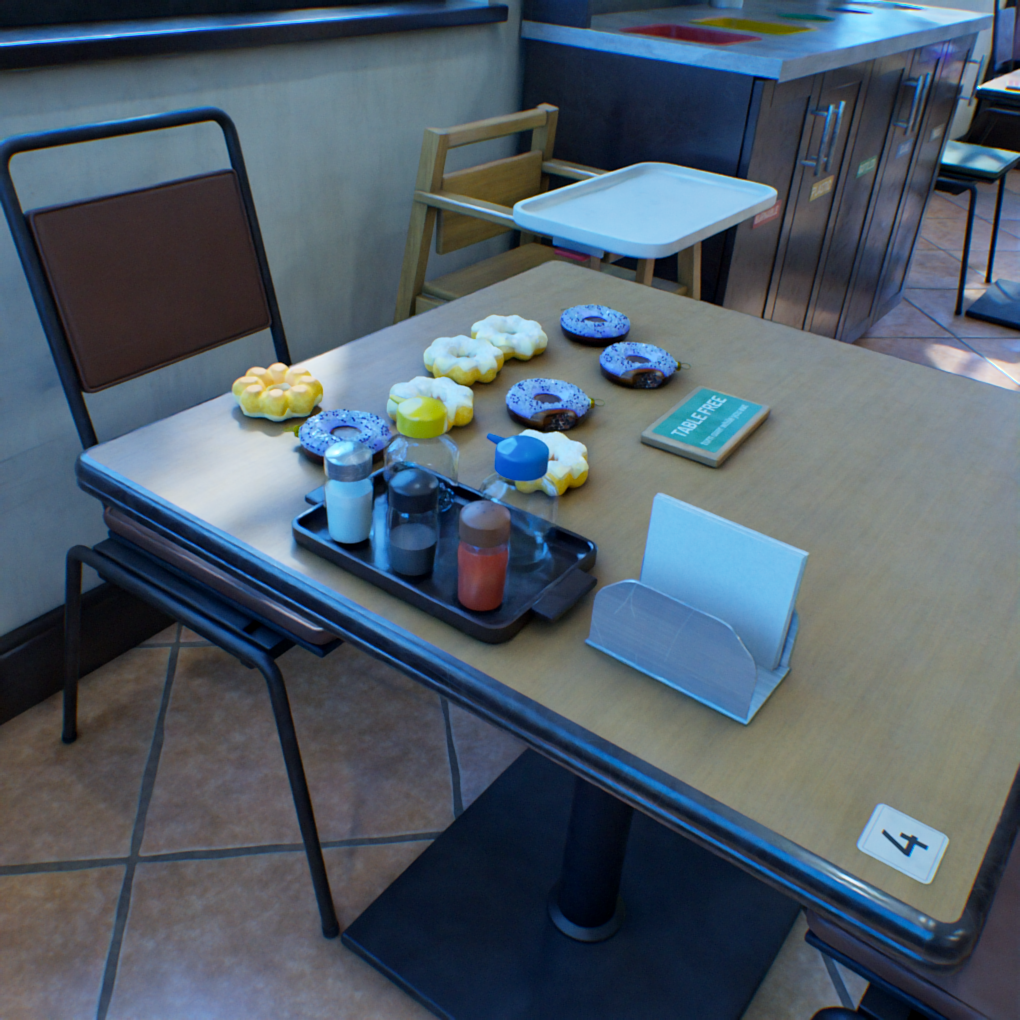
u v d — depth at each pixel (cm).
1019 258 397.5
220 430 89.0
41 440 143.7
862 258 265.5
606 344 109.8
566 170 186.1
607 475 86.4
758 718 62.0
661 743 59.6
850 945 78.5
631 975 122.2
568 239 147.0
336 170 171.7
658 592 61.4
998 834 55.4
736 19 224.5
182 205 127.5
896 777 58.5
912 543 80.2
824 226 230.9
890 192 266.0
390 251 190.8
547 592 68.9
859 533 80.9
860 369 109.6
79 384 120.7
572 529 78.8
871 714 62.9
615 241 142.3
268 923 127.9
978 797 57.5
